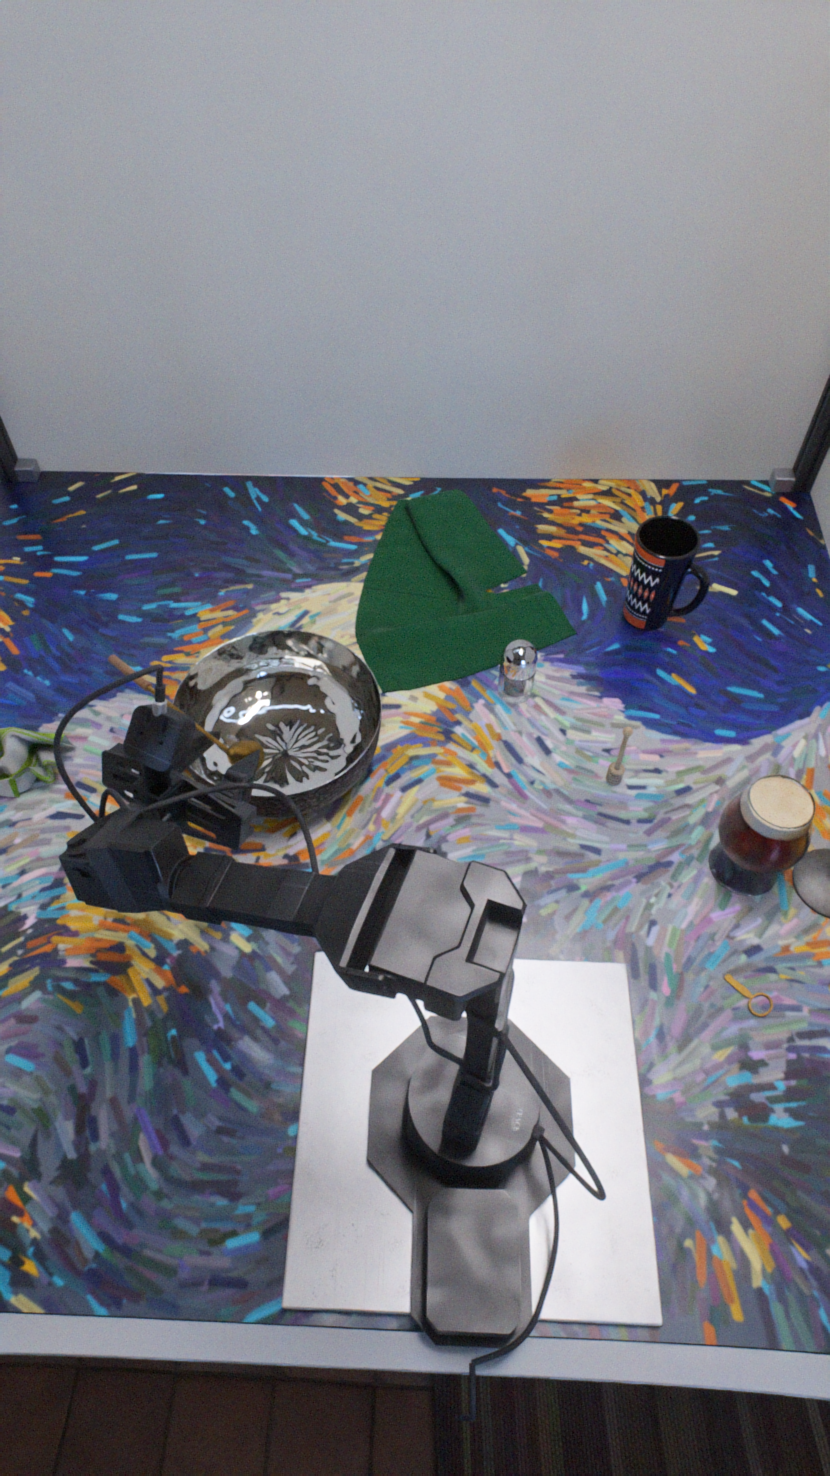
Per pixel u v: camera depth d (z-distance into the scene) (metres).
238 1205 0.950
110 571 1.455
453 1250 0.865
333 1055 1.020
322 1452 1.549
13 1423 1.582
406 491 1.548
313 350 1.389
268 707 1.283
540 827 1.188
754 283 1.282
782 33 1.063
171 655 1.358
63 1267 0.922
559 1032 1.030
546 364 1.392
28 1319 0.900
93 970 1.092
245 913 0.691
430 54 1.084
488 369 1.402
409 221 1.235
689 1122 0.988
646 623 1.350
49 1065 1.032
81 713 1.302
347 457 1.539
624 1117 0.980
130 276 1.310
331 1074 1.009
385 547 1.472
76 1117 1.001
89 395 1.467
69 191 1.221
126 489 1.560
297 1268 0.907
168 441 1.530
